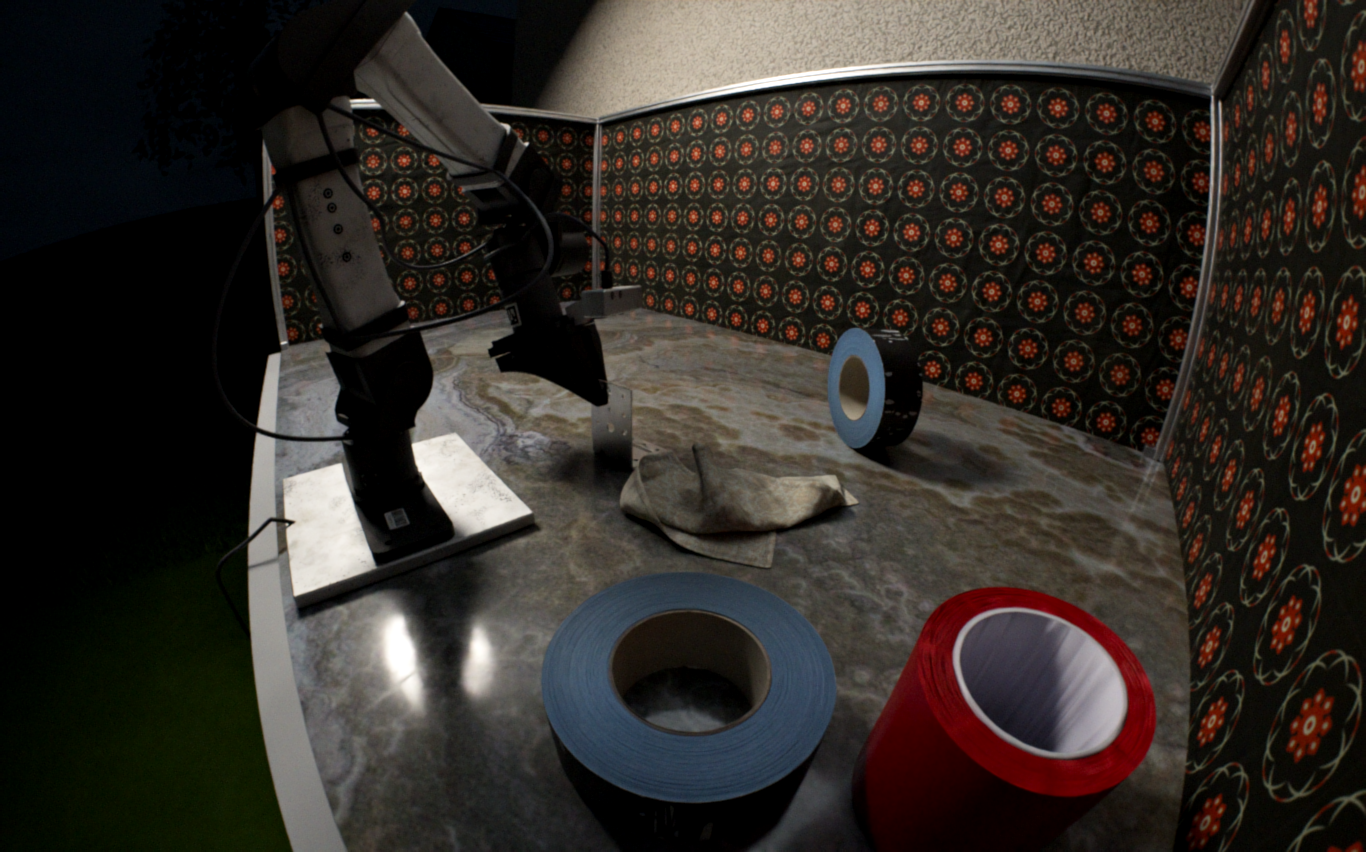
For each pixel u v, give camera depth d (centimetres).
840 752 21.1
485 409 63.9
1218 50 32.6
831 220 90.2
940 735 13.1
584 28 136.0
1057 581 32.6
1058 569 34.0
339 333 31.1
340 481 41.3
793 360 93.2
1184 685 19.5
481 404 65.5
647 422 62.1
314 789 15.7
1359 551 6.8
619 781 15.7
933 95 68.1
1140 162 46.9
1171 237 46.6
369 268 31.9
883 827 15.3
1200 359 44.4
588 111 144.6
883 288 85.9
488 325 114.8
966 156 67.6
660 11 112.3
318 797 15.3
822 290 95.9
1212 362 38.7
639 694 24.9
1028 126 58.4
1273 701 9.1
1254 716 10.1
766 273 105.3
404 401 35.8
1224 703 13.6
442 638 27.2
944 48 68.6
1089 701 14.5
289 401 63.2
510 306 47.3
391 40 26.3
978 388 76.5
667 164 119.1
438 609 29.6
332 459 47.7
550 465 50.2
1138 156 46.9
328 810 14.9
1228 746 10.9
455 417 60.8
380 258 32.7
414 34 28.0
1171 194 44.7
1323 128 10.0
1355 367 9.4
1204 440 36.3
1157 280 50.0
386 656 25.0
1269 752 7.4
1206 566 25.6
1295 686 8.0
